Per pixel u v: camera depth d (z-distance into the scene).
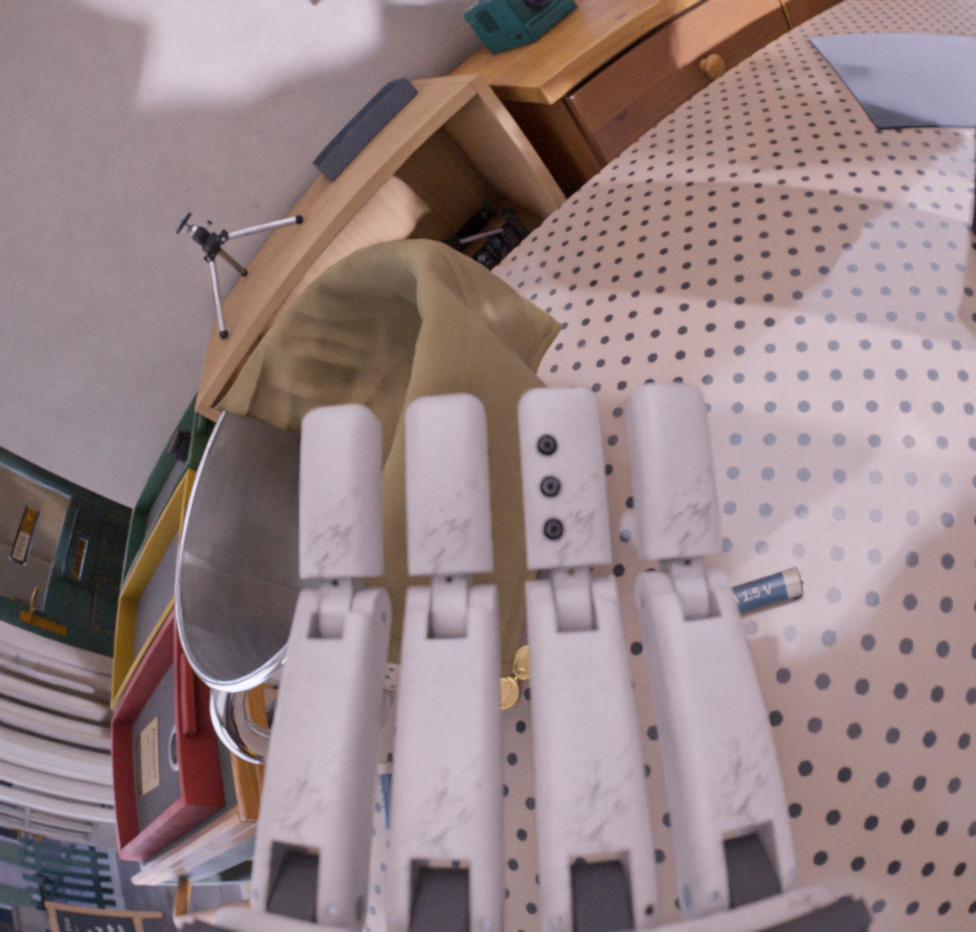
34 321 0.630
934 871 0.105
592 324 0.353
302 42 0.564
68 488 1.788
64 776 1.081
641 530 0.077
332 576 0.073
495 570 0.174
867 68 0.252
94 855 2.421
